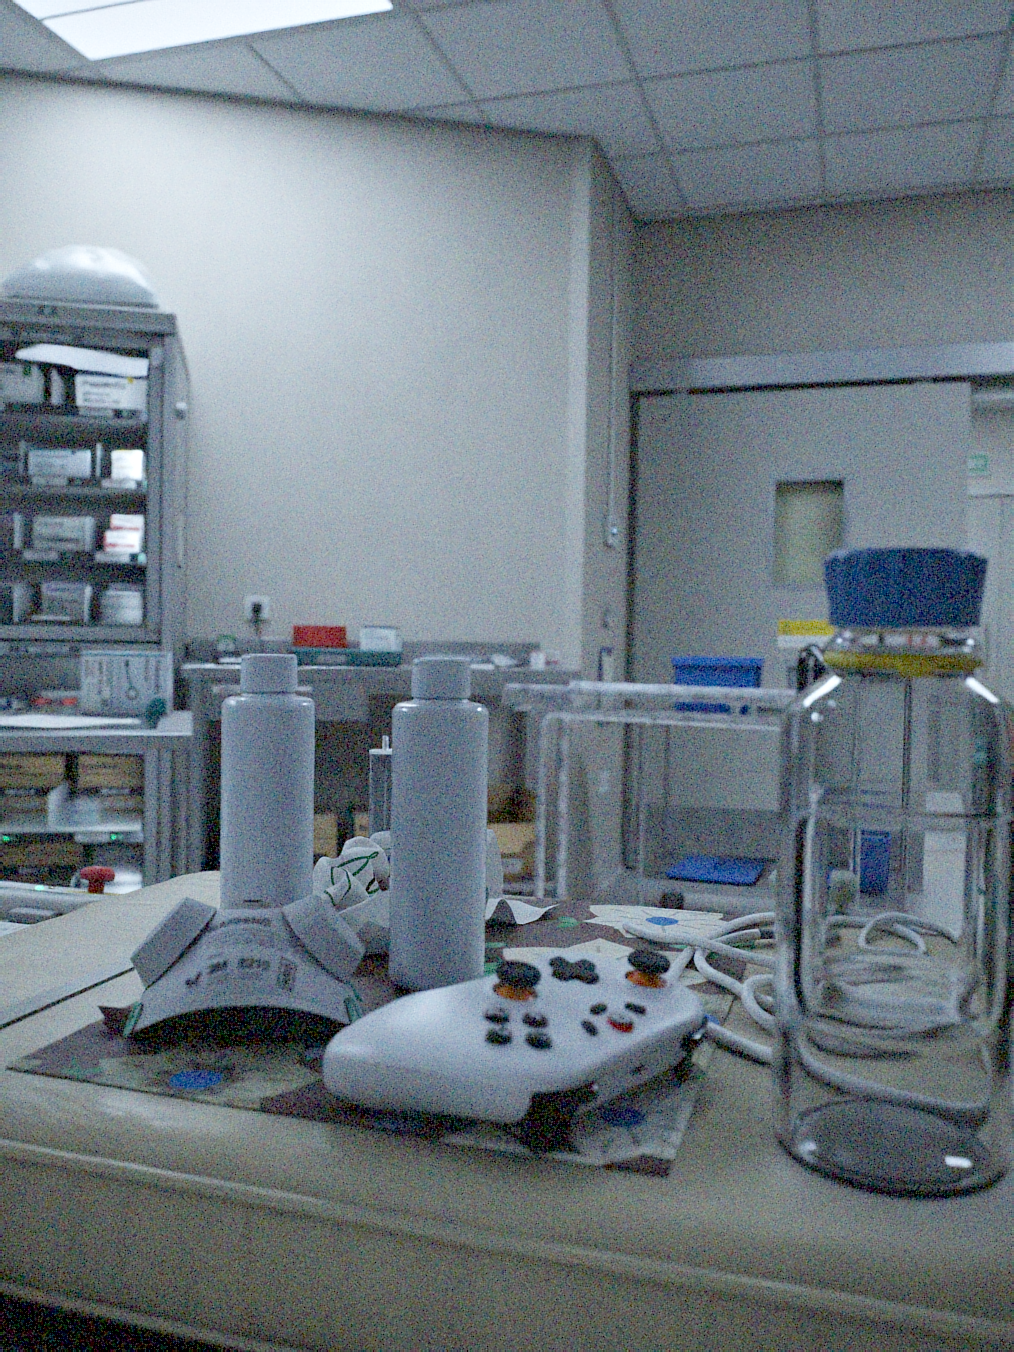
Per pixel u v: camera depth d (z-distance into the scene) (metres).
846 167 4.528
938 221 4.782
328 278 4.118
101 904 0.744
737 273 5.040
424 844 0.555
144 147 3.965
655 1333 0.335
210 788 4.076
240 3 3.427
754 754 4.971
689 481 5.037
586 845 4.506
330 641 4.120
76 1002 0.544
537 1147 0.387
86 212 3.928
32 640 3.266
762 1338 0.326
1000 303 4.715
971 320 4.750
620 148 4.399
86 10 3.468
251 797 0.584
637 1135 0.407
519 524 4.301
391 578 4.199
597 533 4.560
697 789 5.050
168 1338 0.397
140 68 3.832
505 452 4.281
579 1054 0.398
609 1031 0.418
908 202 4.817
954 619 0.368
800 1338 0.324
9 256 3.877
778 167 4.544
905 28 3.497
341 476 4.148
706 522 5.017
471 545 4.262
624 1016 0.427
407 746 0.558
